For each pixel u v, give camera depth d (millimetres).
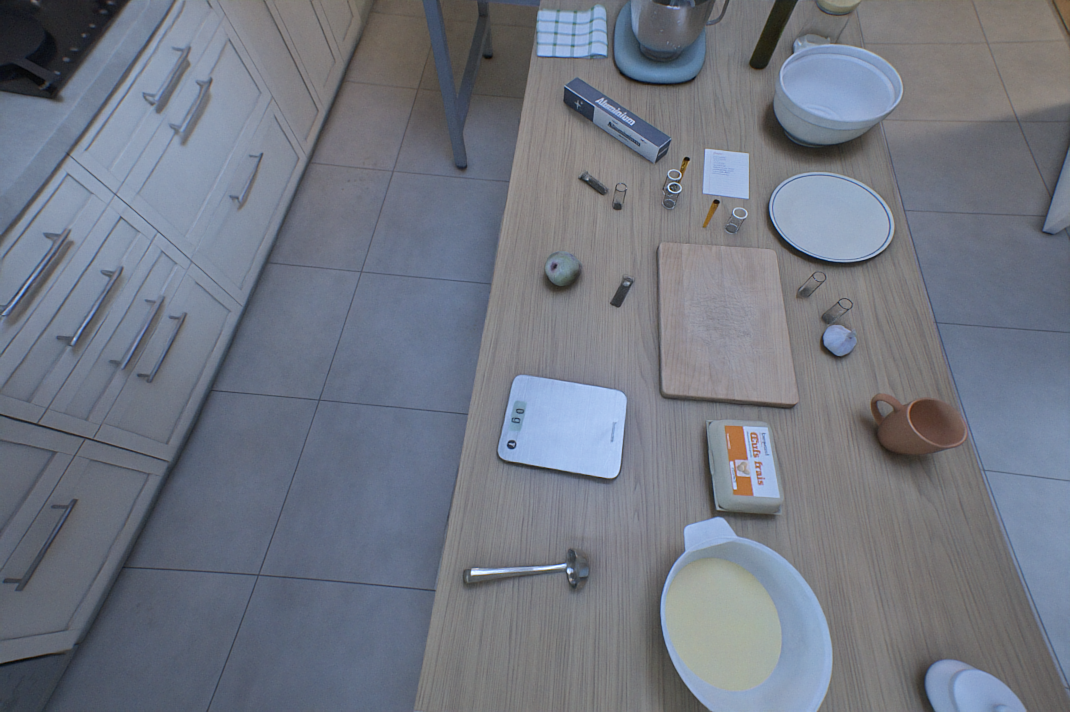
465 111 2293
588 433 887
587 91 1251
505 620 772
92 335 1352
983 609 796
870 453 897
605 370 962
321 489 1735
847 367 972
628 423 915
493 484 862
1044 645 780
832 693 742
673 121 1276
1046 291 2136
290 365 1943
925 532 841
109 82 1330
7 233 1158
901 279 1065
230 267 1839
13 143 1191
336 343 1988
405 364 1951
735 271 1044
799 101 1277
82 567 1430
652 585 796
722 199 1161
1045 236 2262
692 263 1052
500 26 2916
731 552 755
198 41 1623
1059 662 1565
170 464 1747
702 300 1011
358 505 1712
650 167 1204
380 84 2679
